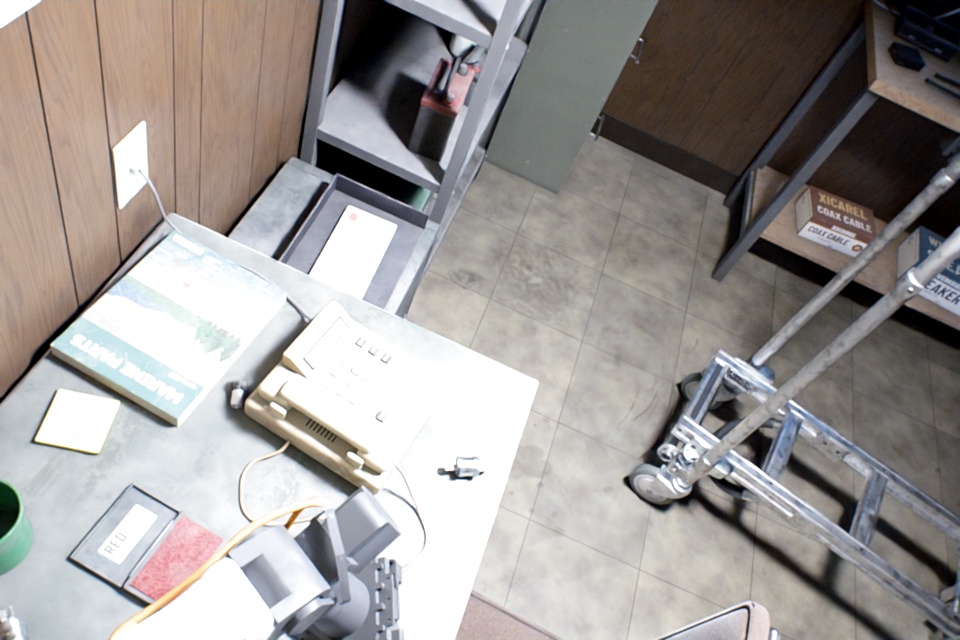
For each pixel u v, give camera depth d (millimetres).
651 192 2865
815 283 2834
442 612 1008
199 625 549
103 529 946
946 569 2243
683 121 2827
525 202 2633
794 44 2513
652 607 1909
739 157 2860
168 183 1237
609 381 2285
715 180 2955
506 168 2692
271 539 619
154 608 583
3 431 981
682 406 2311
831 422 2450
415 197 2034
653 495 2040
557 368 2257
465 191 2403
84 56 877
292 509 655
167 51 1052
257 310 1166
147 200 1191
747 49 2571
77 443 991
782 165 2829
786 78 2599
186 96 1165
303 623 619
